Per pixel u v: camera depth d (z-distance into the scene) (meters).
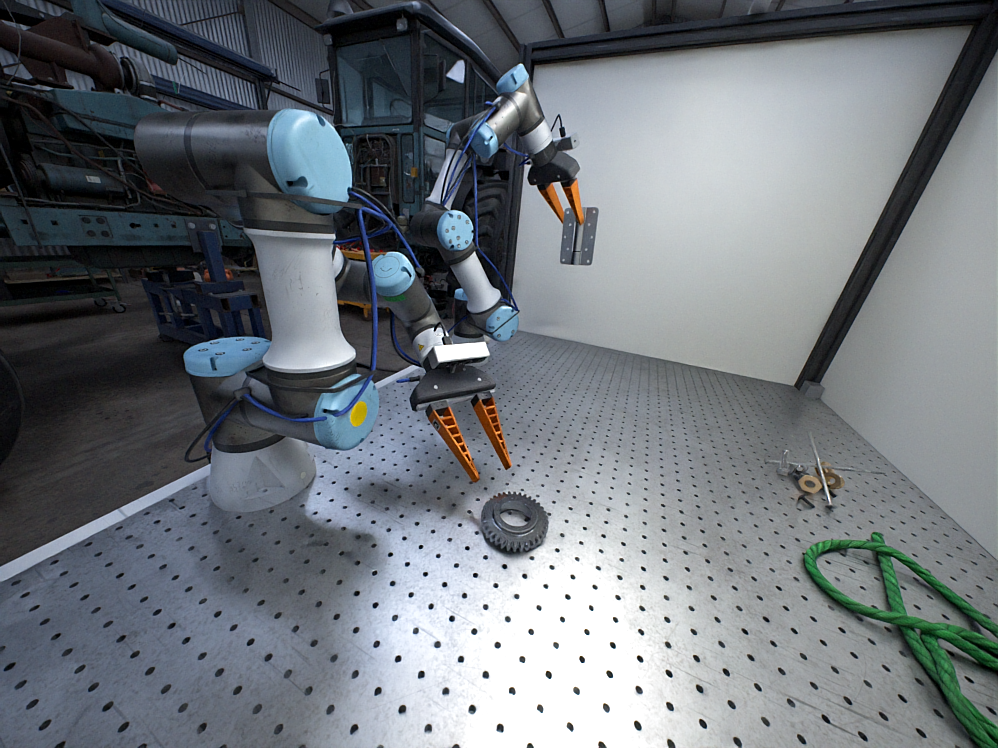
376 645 0.297
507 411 0.702
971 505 0.478
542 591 0.349
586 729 0.250
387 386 0.764
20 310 3.267
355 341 3.217
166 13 4.914
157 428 1.702
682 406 0.796
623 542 0.416
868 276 0.816
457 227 0.625
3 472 1.338
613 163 0.987
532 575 0.364
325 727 0.239
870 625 0.340
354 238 0.433
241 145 0.242
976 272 0.560
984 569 0.416
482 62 3.731
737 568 0.393
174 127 0.256
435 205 0.689
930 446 0.565
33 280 3.983
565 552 0.395
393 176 3.633
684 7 7.469
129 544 0.356
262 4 5.961
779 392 0.933
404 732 0.241
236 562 0.349
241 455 0.394
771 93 0.797
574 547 0.403
